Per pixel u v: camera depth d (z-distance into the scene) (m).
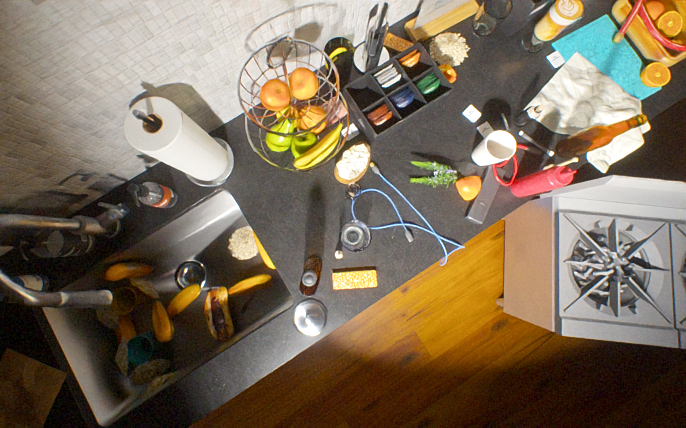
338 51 0.811
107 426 0.800
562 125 0.901
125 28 0.492
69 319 0.921
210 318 1.014
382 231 0.863
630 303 1.235
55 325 0.873
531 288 1.374
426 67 0.872
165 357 1.036
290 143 0.796
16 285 0.518
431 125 0.905
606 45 0.934
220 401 0.803
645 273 1.264
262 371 0.813
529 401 1.603
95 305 0.657
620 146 0.886
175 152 0.633
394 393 1.611
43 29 0.428
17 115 0.519
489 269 1.697
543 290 1.297
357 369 1.628
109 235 0.855
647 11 0.912
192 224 1.022
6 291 0.507
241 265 1.077
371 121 0.837
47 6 0.407
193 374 0.812
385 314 1.666
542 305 1.295
